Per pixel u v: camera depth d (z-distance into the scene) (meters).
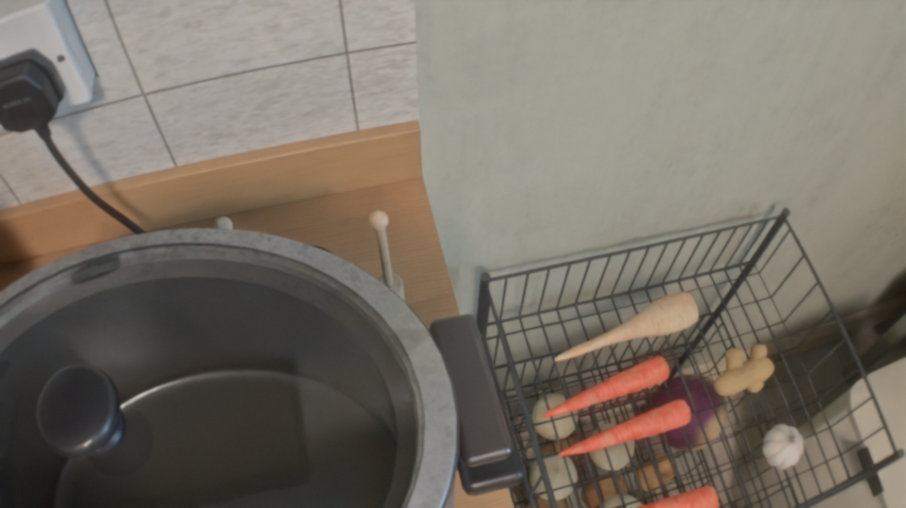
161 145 0.468
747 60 0.567
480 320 0.789
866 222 0.963
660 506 0.666
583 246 0.776
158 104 0.436
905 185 0.893
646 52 0.530
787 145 0.706
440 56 0.483
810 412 1.389
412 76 0.483
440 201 0.632
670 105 0.597
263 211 0.543
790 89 0.619
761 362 0.758
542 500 1.142
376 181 0.556
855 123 0.704
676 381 0.955
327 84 0.468
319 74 0.458
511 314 0.878
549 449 1.198
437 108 0.528
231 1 0.386
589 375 1.178
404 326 0.288
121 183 0.481
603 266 0.832
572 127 0.590
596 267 0.829
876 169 0.818
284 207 0.546
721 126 0.644
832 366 1.454
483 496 0.421
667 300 0.790
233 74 0.435
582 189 0.676
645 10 0.490
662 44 0.526
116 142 0.451
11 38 0.320
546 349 1.015
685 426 0.910
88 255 0.302
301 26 0.419
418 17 0.447
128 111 0.432
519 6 0.461
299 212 0.544
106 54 0.386
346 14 0.421
